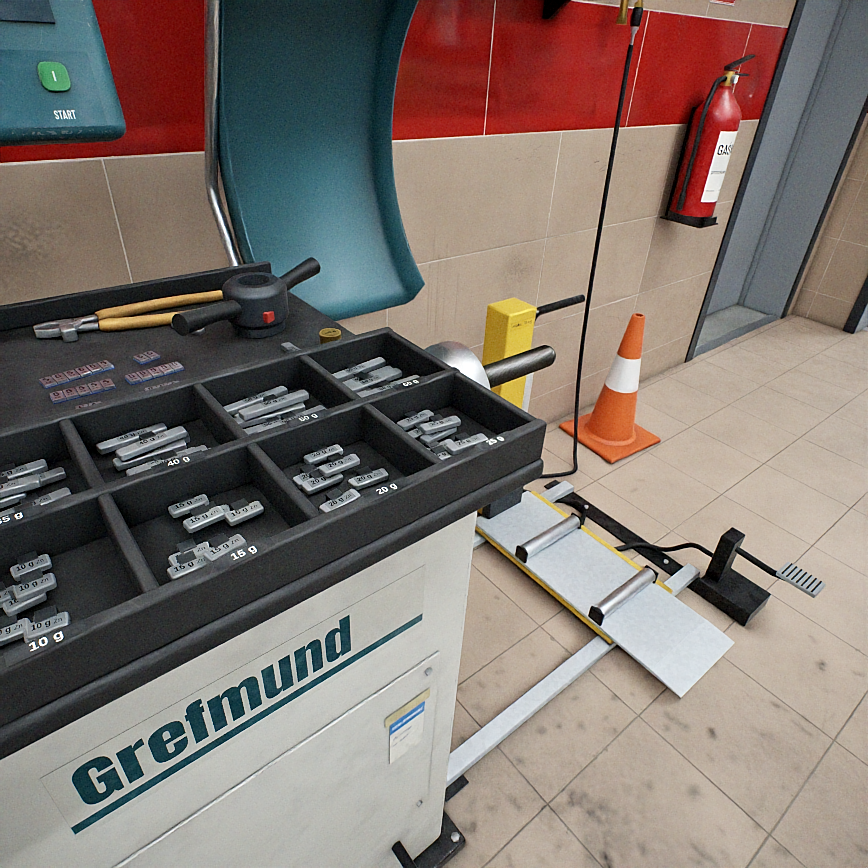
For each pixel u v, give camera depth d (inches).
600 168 73.05
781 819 46.48
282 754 24.78
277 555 16.12
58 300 30.21
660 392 103.50
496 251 68.23
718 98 75.44
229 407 23.72
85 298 30.95
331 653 23.66
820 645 60.51
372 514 17.88
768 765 49.97
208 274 34.44
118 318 29.85
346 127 46.12
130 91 39.60
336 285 47.59
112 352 28.11
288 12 38.35
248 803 24.58
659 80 72.50
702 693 55.27
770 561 70.21
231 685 20.71
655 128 76.24
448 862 42.87
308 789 27.22
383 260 50.32
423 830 39.98
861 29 108.92
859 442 93.28
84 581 16.67
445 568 26.25
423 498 19.14
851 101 113.34
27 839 18.04
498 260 69.11
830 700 55.36
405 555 23.83
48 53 21.44
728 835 45.33
